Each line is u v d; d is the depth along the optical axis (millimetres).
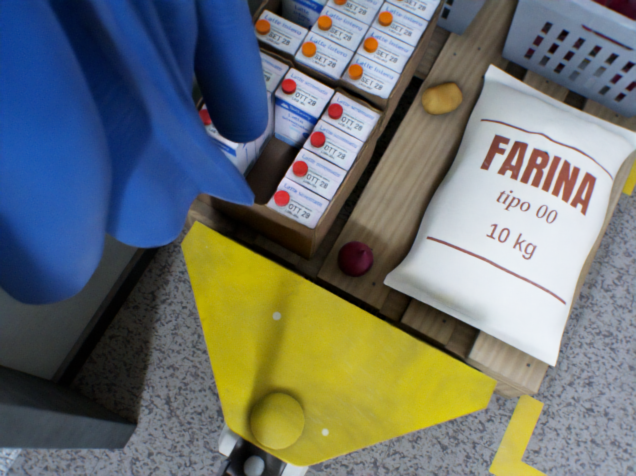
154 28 523
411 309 1148
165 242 815
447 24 1300
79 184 502
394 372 912
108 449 1190
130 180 664
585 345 1296
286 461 871
